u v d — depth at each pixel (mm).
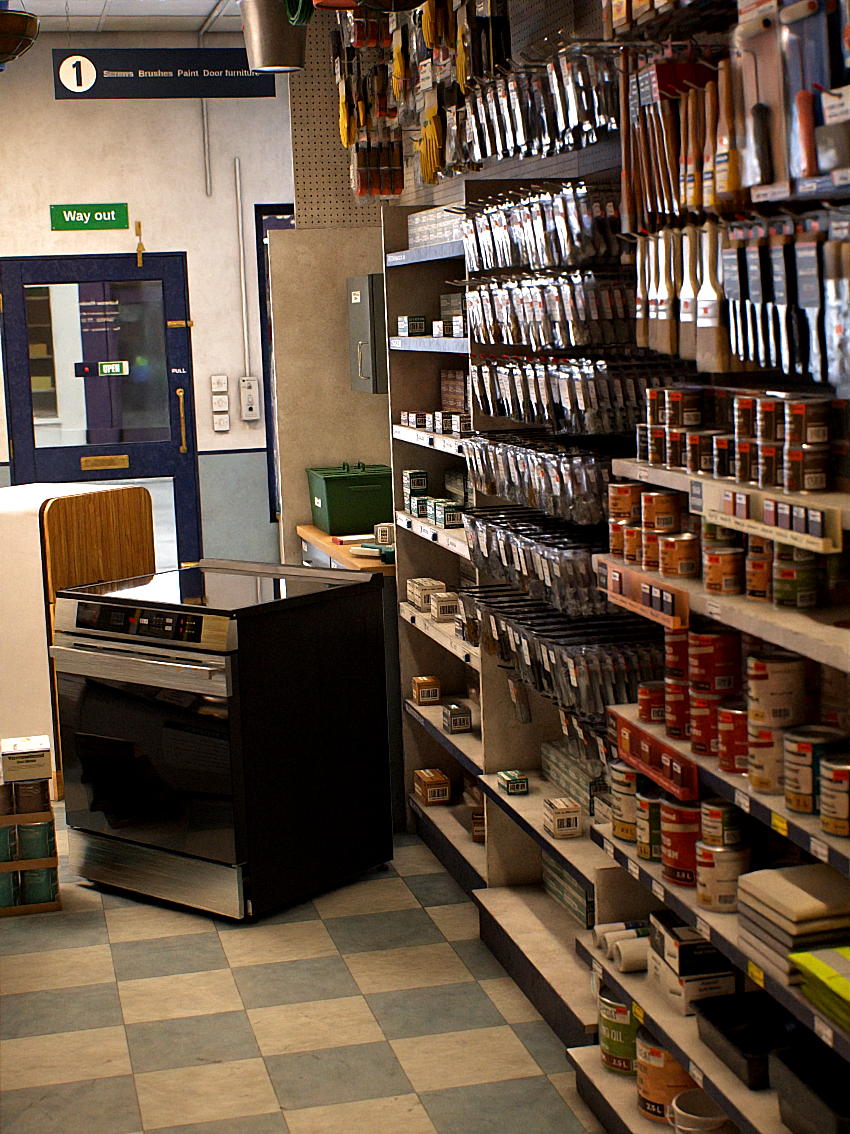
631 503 3663
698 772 3311
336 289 6941
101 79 7211
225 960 4799
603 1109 3735
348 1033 4280
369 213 6935
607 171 4465
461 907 5153
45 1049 4254
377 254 6961
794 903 2907
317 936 4958
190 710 5037
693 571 3396
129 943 4959
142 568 6721
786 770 2970
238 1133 3776
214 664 4948
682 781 3327
